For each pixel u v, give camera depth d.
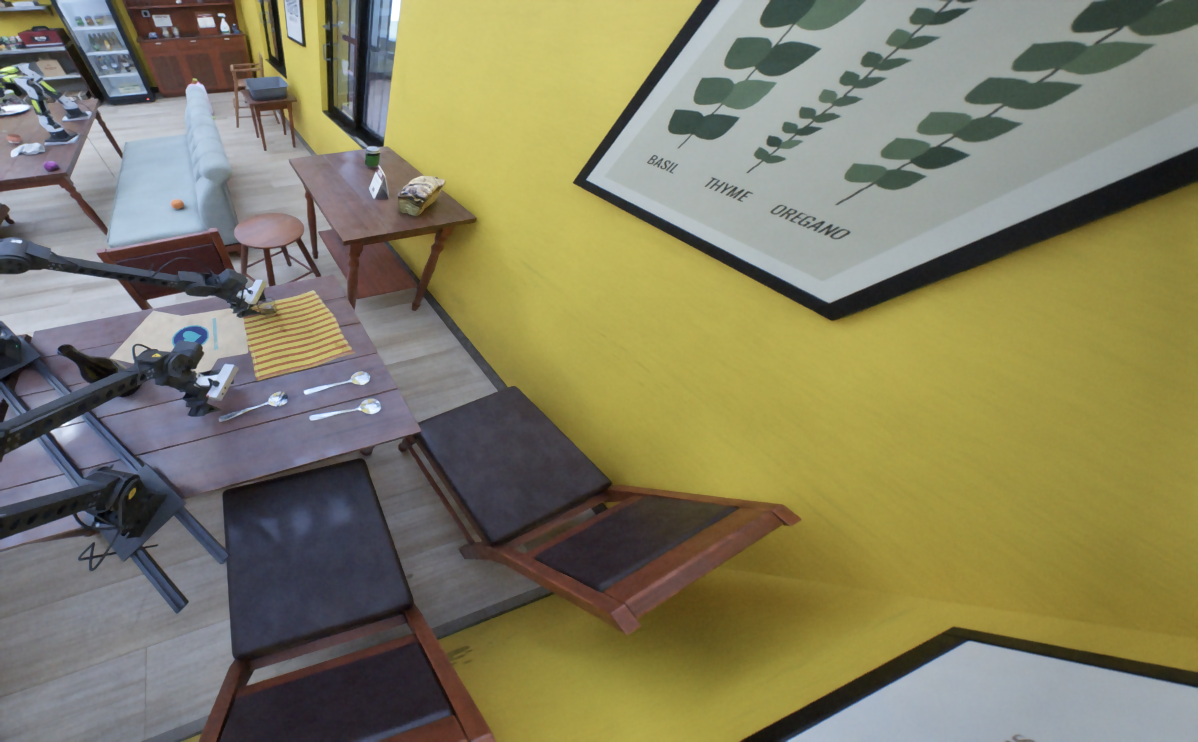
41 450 0.857
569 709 0.590
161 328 1.132
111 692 0.996
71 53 4.611
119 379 0.611
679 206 0.729
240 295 1.052
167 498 0.754
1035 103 0.387
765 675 0.537
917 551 0.583
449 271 1.745
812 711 0.432
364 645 1.053
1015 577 0.503
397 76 1.638
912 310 0.515
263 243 1.636
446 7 1.207
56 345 1.094
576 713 0.577
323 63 2.596
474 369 1.745
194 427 0.891
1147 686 0.354
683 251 0.767
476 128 1.253
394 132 1.835
